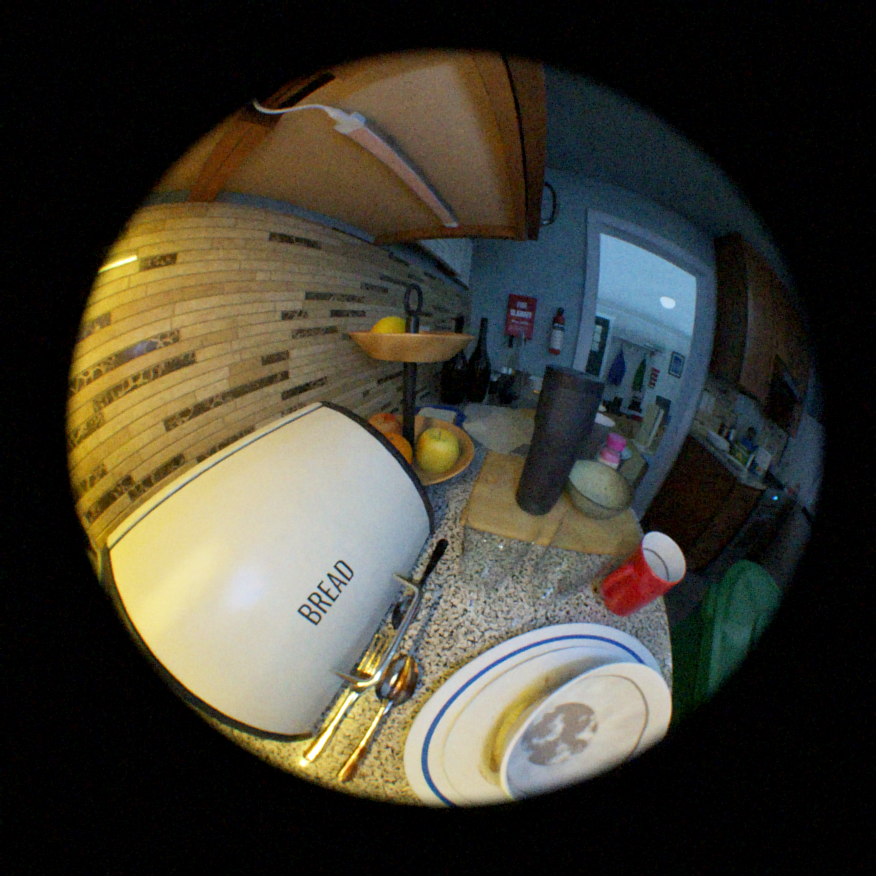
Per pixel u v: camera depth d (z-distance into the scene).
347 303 0.336
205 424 0.150
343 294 0.319
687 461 0.893
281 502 0.132
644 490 1.233
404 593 0.203
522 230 0.236
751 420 0.541
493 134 0.063
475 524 0.297
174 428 0.108
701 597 0.448
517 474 0.408
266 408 0.241
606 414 3.901
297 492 0.146
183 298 0.080
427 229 0.300
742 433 0.630
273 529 0.114
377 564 0.169
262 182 0.070
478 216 0.242
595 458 0.508
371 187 0.156
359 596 0.139
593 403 0.216
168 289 0.056
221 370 0.160
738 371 0.420
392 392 0.582
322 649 0.087
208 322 0.123
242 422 0.204
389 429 0.387
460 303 0.956
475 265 1.064
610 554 0.236
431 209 0.229
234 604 0.060
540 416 0.261
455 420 0.614
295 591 0.099
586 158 0.364
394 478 0.230
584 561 0.241
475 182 0.150
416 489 0.255
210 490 0.098
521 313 1.073
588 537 0.264
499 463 0.438
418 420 0.510
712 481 0.605
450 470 0.385
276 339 0.227
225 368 0.165
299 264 0.211
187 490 0.085
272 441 0.171
